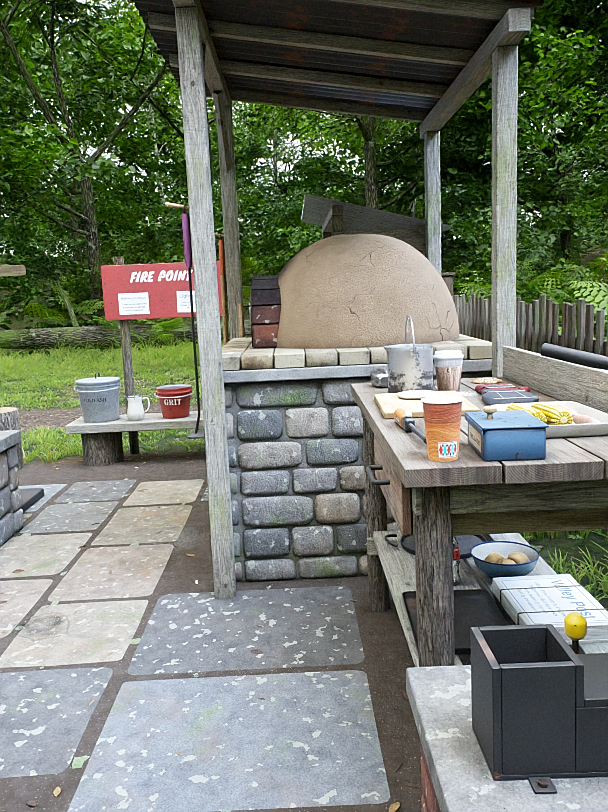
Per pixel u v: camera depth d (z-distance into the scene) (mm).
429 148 3780
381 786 1692
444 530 1416
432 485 1352
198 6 2513
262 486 2843
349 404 2809
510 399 1957
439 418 1366
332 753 1817
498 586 1937
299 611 2619
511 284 2595
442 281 3114
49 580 3023
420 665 1484
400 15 2612
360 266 2934
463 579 2095
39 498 4260
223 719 1981
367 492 2541
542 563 2189
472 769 1051
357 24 2751
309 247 3147
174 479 4587
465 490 1417
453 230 13867
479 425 1385
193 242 2553
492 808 973
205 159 2511
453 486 1415
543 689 1004
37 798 1712
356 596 2727
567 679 1002
